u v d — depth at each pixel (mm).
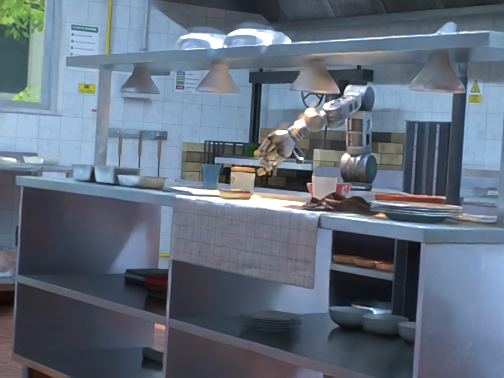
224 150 8318
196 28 8352
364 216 3371
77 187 4528
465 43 3170
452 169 4546
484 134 6973
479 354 3148
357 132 4605
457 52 3321
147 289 4570
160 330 7018
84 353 5083
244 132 8628
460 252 3088
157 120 8221
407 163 4763
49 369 4716
